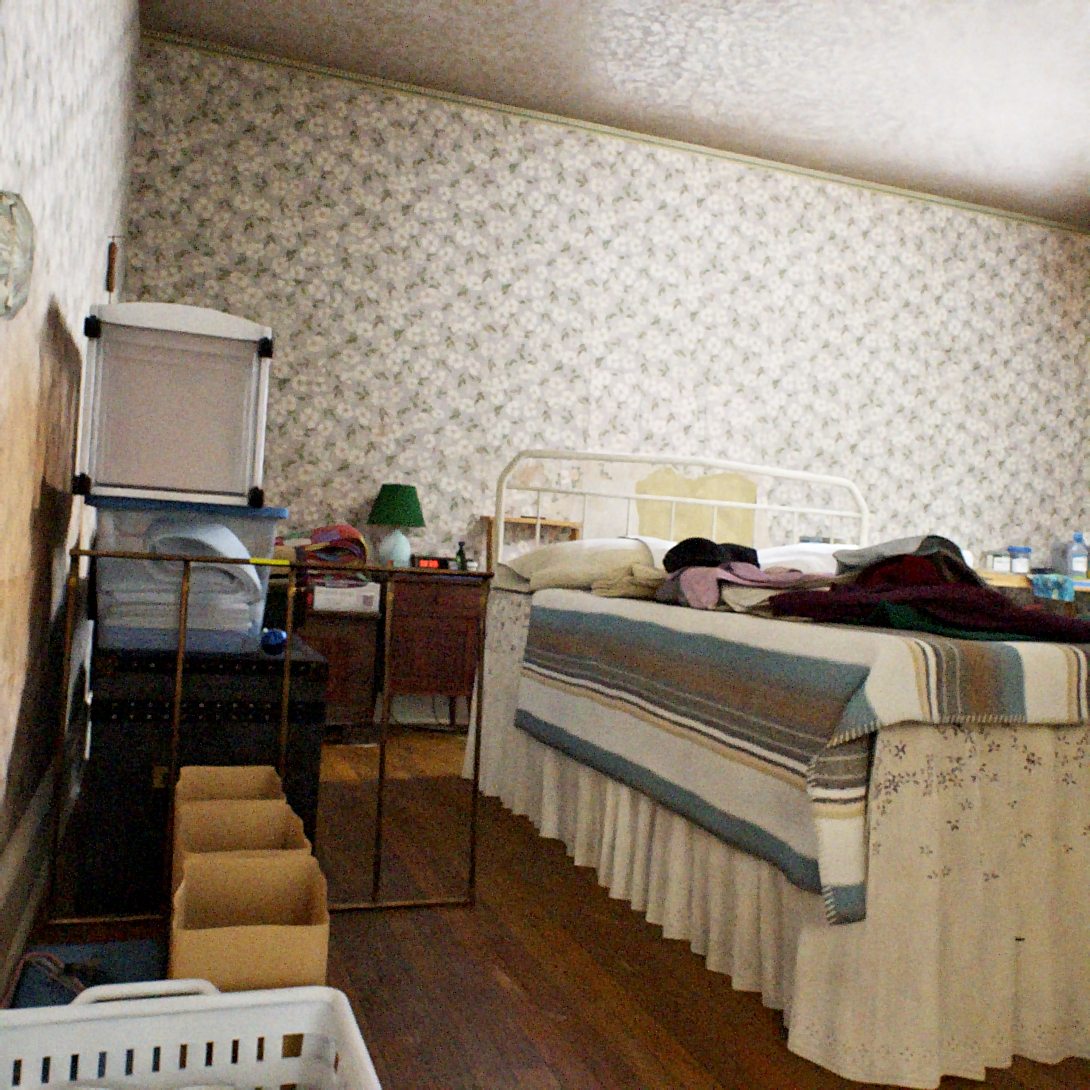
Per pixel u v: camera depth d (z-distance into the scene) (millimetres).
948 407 5453
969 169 5054
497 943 1997
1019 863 1660
